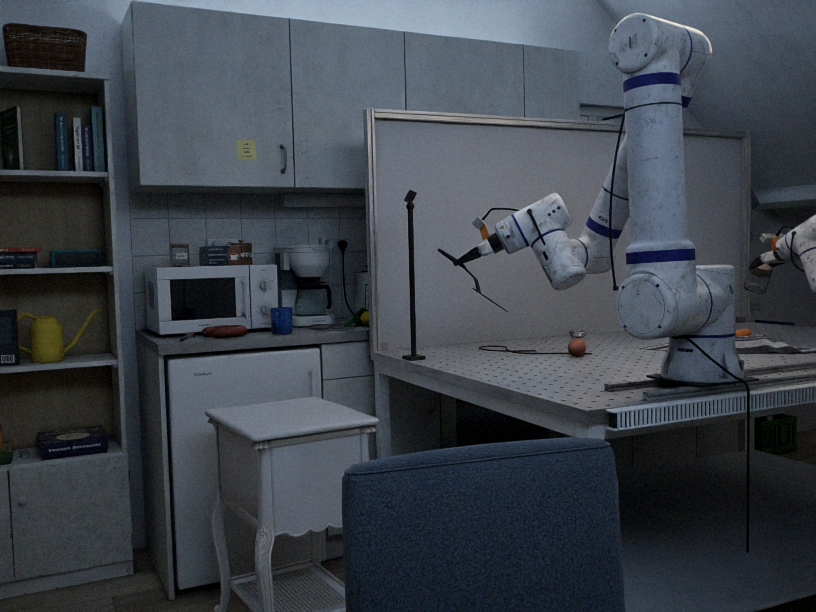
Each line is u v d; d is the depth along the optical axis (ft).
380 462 3.383
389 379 10.118
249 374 9.245
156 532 9.718
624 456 11.907
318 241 11.579
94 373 10.305
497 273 10.332
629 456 11.950
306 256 10.395
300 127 10.282
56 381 10.110
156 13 9.431
